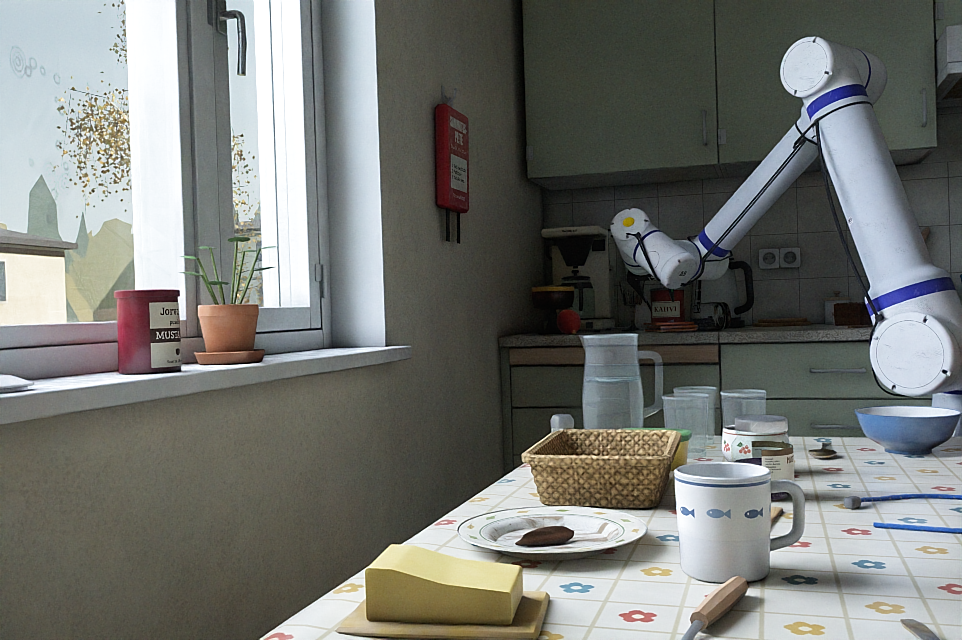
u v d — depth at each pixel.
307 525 1.552
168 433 1.202
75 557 1.036
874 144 1.770
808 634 0.642
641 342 2.534
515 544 0.884
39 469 0.989
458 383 2.321
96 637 1.065
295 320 1.777
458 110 2.381
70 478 1.032
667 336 2.512
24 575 0.965
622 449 1.256
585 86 2.862
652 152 2.801
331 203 1.916
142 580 1.144
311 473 1.570
